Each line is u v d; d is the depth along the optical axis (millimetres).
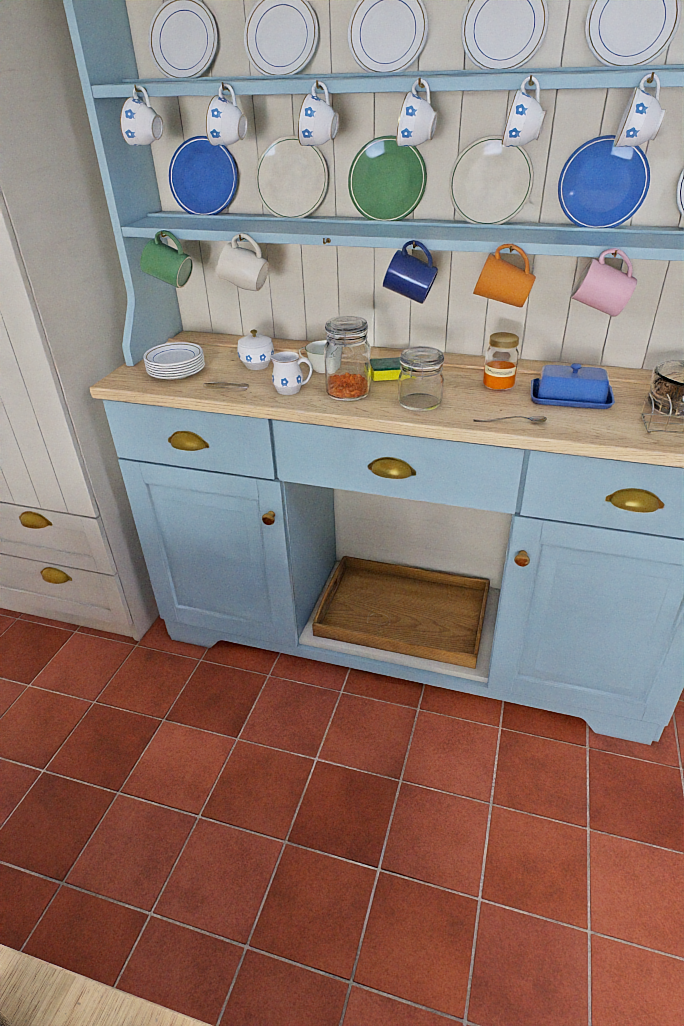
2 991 638
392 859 1482
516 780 1633
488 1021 1230
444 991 1271
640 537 1360
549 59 1266
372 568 2120
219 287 1746
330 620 1948
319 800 1605
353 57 1314
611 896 1405
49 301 1470
